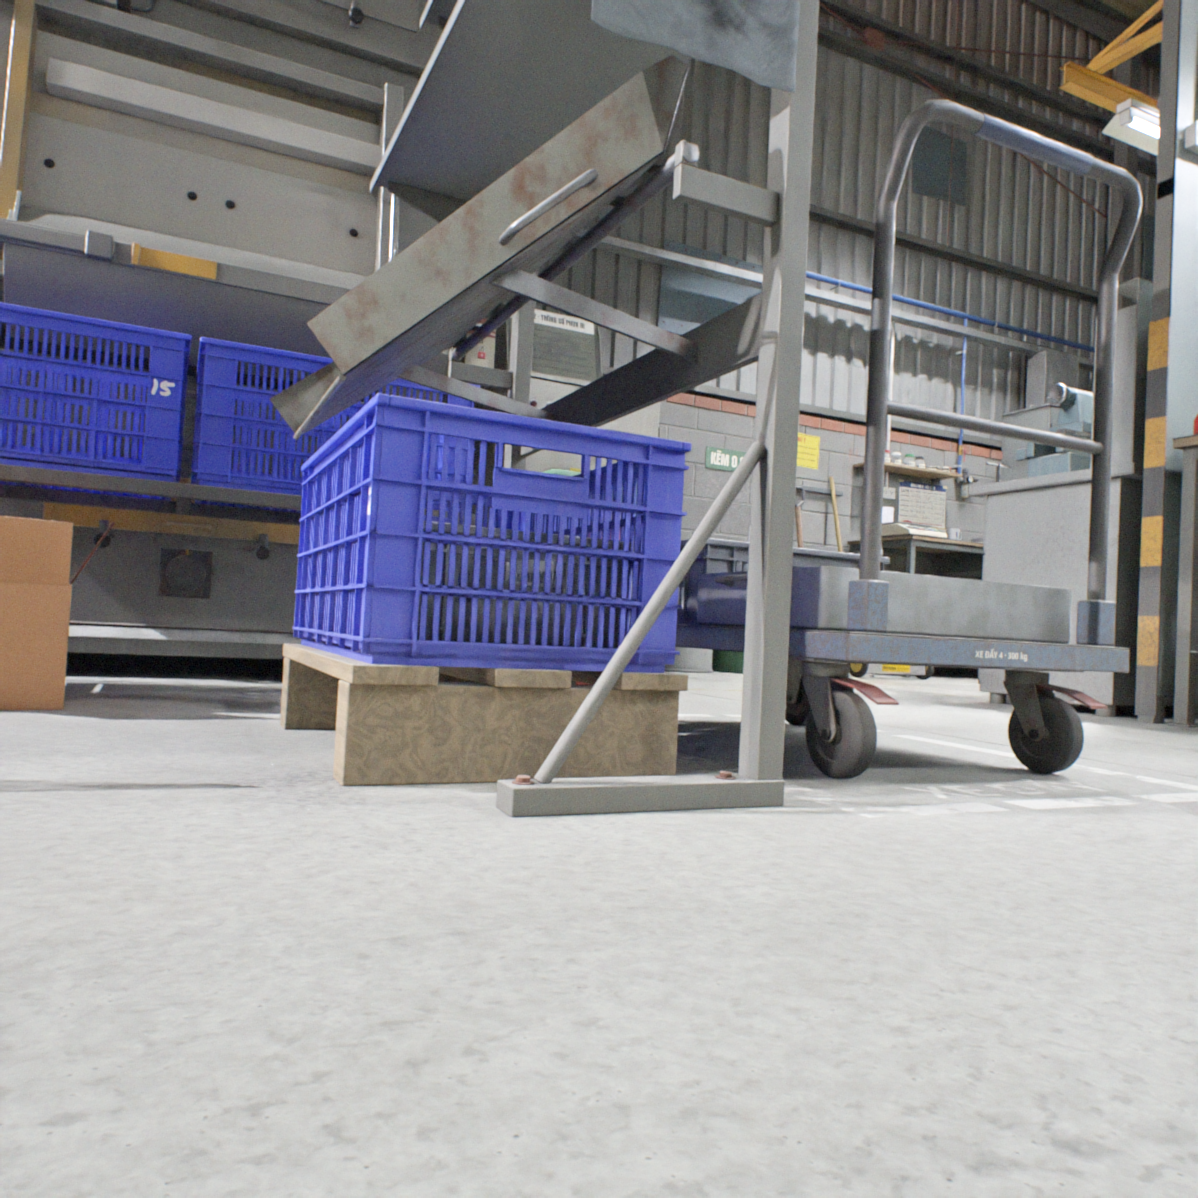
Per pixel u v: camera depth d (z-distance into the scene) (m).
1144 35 3.294
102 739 1.300
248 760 1.186
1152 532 2.757
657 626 1.213
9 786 0.945
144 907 0.591
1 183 2.103
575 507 1.162
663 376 1.363
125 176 2.275
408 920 0.593
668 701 1.225
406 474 1.068
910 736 1.949
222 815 0.864
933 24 6.494
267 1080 0.382
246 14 2.432
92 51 2.275
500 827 0.876
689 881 0.721
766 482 1.073
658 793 0.993
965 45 6.620
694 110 5.641
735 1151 0.348
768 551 1.063
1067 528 3.058
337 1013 0.449
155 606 2.438
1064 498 3.075
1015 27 6.838
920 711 2.708
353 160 2.479
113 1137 0.335
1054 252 7.022
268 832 0.808
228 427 1.947
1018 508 3.240
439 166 1.743
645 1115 0.370
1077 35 7.135
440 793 1.031
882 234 1.249
